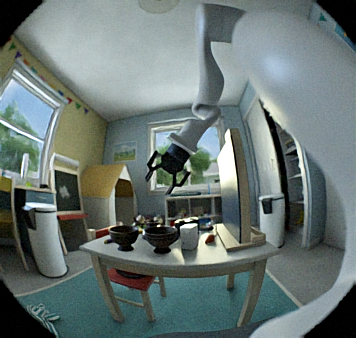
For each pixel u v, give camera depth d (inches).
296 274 17.19
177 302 19.90
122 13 25.28
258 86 2.57
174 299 21.14
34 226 17.56
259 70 2.14
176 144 16.09
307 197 32.21
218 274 12.59
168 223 74.57
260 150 74.77
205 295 21.94
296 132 2.21
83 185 68.39
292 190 54.13
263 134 68.17
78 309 9.15
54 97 48.70
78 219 58.95
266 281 20.81
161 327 10.97
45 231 20.49
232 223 19.06
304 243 28.46
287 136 60.67
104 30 31.34
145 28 36.32
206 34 6.08
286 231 51.23
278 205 42.08
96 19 23.46
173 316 14.71
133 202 90.81
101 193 61.78
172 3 22.28
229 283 23.32
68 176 52.61
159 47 48.59
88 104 81.90
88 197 60.72
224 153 23.17
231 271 12.44
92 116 90.15
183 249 16.82
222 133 95.64
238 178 16.87
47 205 25.27
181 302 19.86
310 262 18.11
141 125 106.26
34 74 26.70
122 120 110.60
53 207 26.47
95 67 51.93
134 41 42.58
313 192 30.64
